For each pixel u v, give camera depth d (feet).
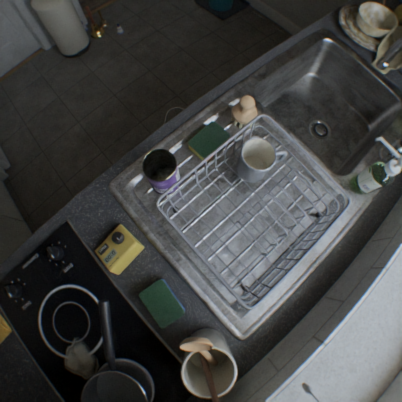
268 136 2.225
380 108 2.627
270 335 1.806
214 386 1.335
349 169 2.256
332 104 2.956
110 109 5.676
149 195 2.087
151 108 5.674
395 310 1.410
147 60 6.046
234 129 2.239
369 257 1.779
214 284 1.916
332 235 1.987
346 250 1.963
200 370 1.675
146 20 6.451
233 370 1.384
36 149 5.437
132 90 5.807
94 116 5.634
